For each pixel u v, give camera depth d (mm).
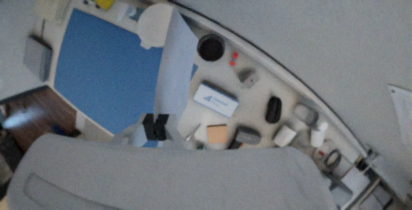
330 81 256
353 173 786
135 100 559
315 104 485
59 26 447
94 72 524
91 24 457
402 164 160
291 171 64
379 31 58
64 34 460
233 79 530
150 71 524
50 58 492
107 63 513
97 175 56
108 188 51
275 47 317
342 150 625
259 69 515
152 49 498
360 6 57
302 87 430
